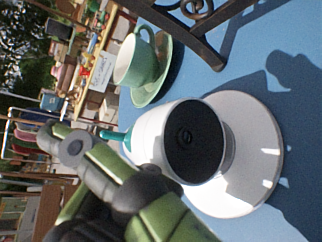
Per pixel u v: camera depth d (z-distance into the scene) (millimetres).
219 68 204
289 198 128
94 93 2980
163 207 60
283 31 159
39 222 599
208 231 58
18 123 2943
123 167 71
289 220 125
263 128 145
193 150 134
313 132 126
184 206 64
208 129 146
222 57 201
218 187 162
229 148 158
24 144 3061
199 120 141
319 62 132
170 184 104
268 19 173
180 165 126
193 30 173
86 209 71
